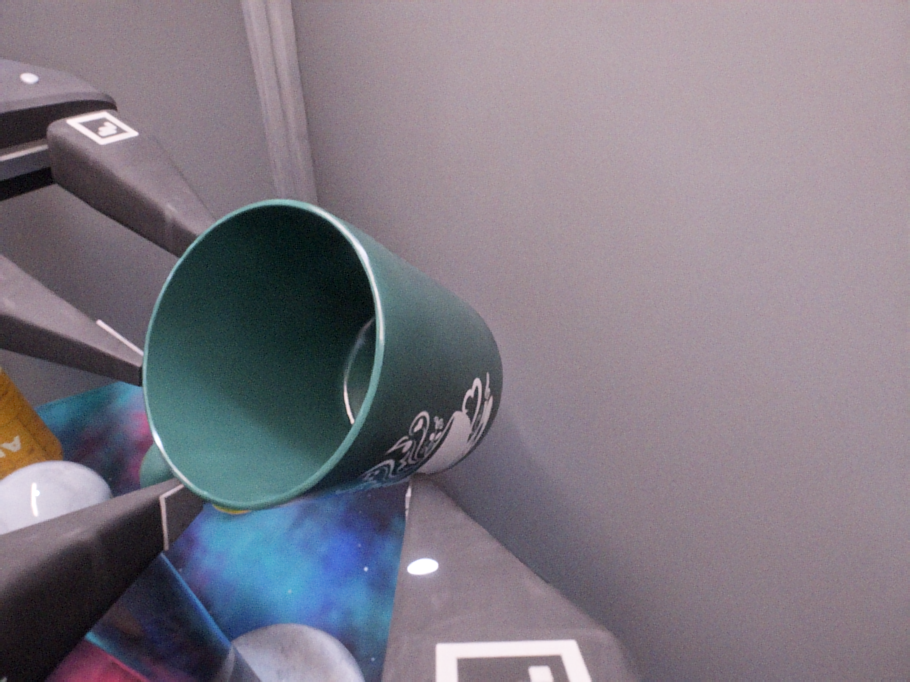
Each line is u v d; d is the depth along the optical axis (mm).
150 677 200
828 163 131
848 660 171
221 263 150
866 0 113
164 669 199
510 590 76
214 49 478
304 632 409
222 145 534
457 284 345
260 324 178
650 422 223
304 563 470
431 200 339
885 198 123
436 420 143
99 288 553
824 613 174
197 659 214
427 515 110
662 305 196
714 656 233
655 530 243
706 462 201
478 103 258
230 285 158
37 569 86
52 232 496
